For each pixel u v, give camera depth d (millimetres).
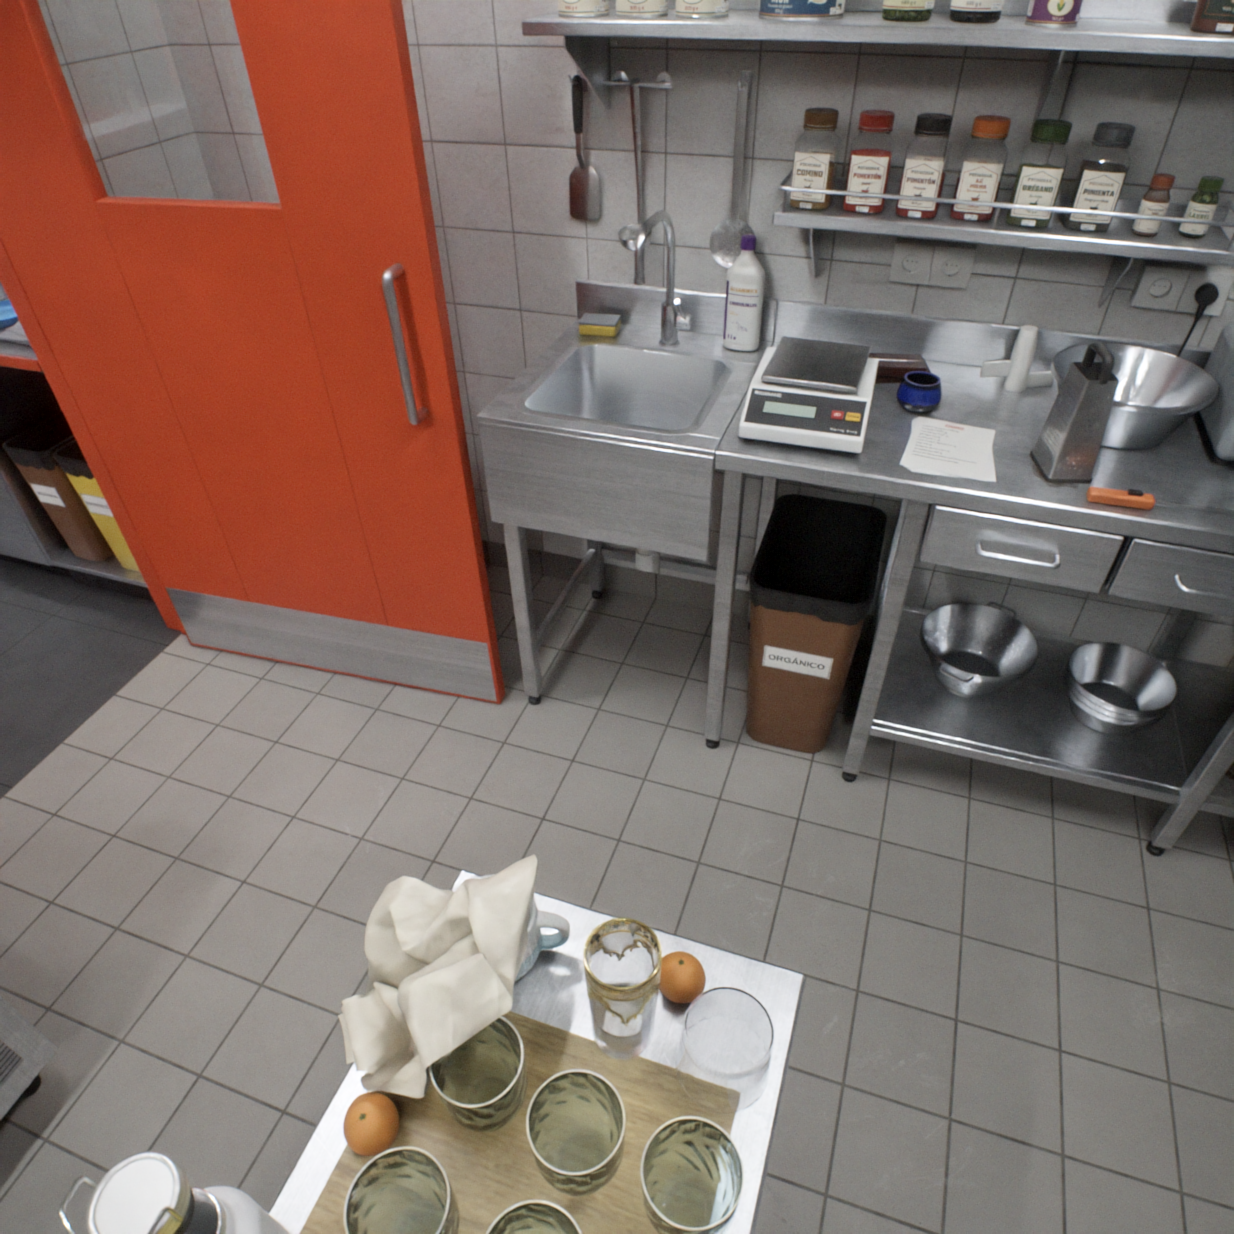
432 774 2201
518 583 2092
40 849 2037
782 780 2167
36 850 2034
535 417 1766
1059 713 2053
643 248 1691
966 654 2186
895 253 1814
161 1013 1725
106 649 2597
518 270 2170
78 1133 1551
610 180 1950
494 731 2312
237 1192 547
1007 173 1683
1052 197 1560
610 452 1725
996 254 1784
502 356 2351
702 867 1976
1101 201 1540
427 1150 741
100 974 1791
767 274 1971
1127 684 2053
